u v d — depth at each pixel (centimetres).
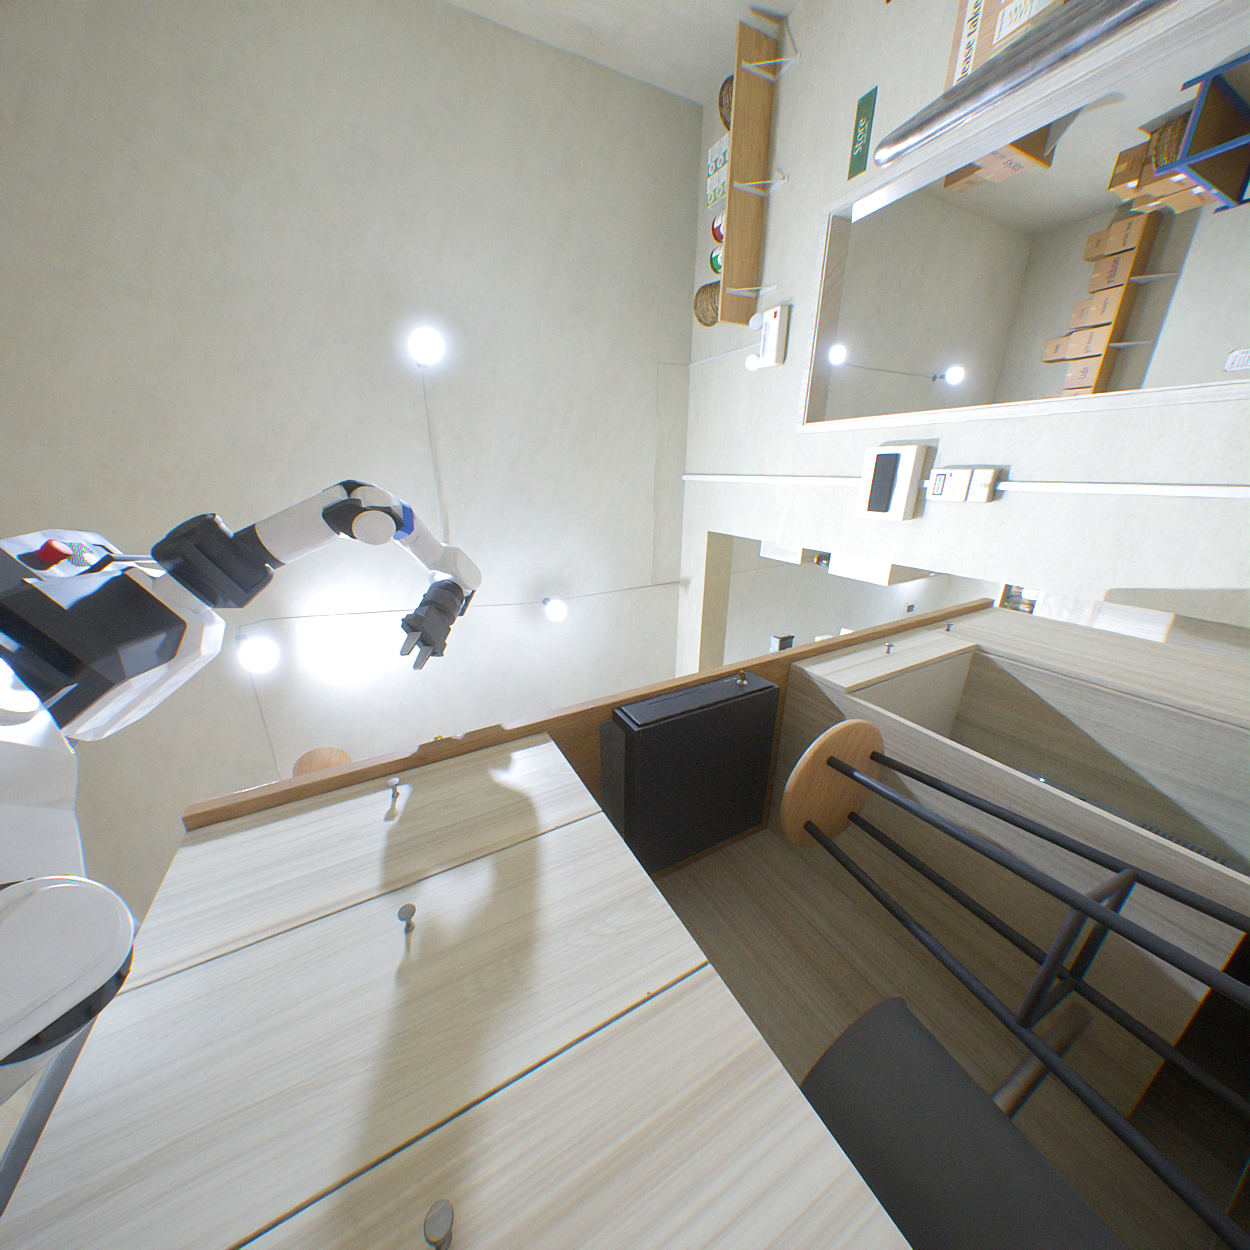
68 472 211.4
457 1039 43.6
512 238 264.0
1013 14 158.3
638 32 240.0
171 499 230.2
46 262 191.1
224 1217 33.5
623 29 238.2
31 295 191.9
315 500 84.7
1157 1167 48.4
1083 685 113.8
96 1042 43.9
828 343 250.2
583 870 61.6
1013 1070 70.6
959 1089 45.0
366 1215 33.4
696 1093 39.6
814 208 235.6
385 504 88.9
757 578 434.2
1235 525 136.1
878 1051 47.2
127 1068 41.9
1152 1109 79.6
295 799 75.5
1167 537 148.1
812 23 222.1
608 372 312.1
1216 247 376.2
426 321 256.9
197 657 78.3
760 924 112.6
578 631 361.3
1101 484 157.9
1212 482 138.5
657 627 396.4
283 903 57.6
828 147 224.5
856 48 206.6
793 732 126.8
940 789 84.8
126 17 182.5
